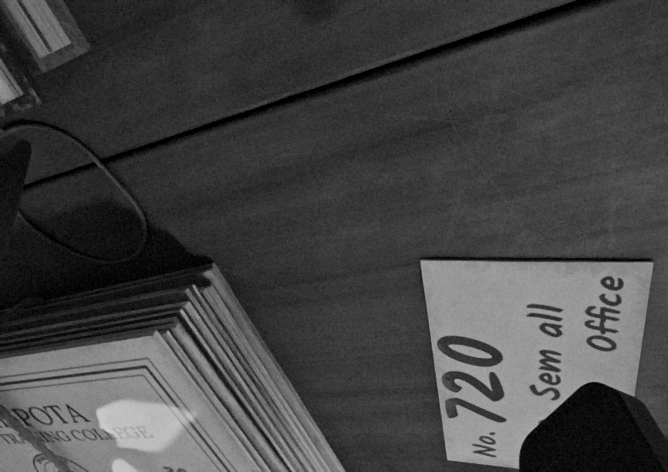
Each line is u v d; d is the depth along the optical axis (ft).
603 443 0.258
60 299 0.793
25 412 0.748
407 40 0.457
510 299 0.572
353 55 0.476
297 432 0.764
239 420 0.656
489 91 0.461
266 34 0.488
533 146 0.478
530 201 0.508
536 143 0.475
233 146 0.565
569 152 0.472
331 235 0.595
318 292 0.649
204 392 0.625
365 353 0.686
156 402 0.640
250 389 0.691
